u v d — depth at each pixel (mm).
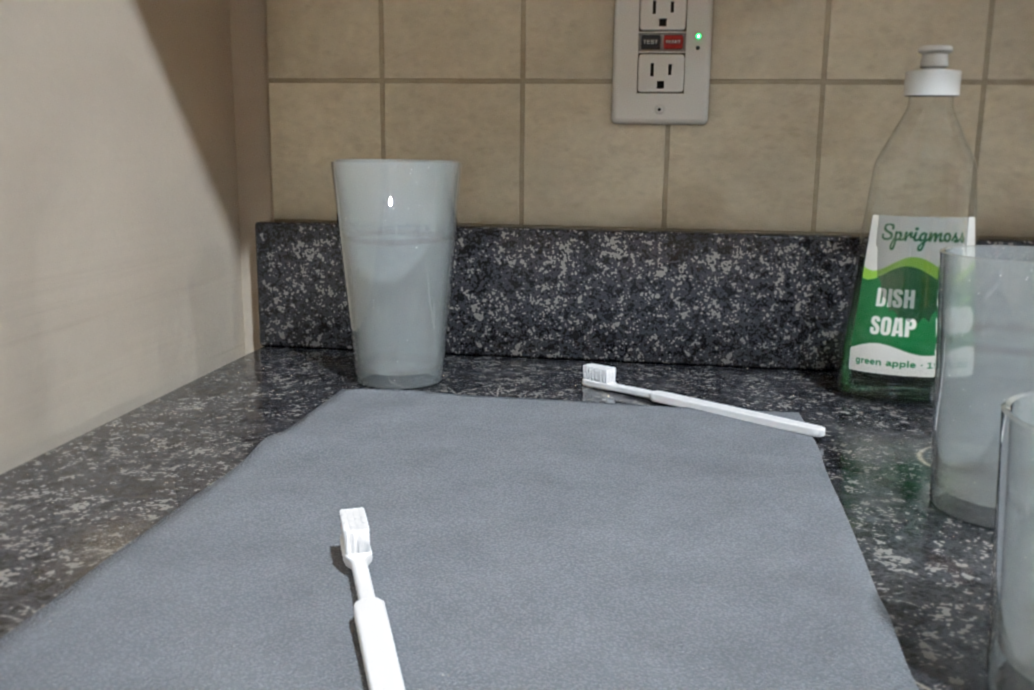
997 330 714
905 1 691
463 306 771
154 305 683
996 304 710
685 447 544
